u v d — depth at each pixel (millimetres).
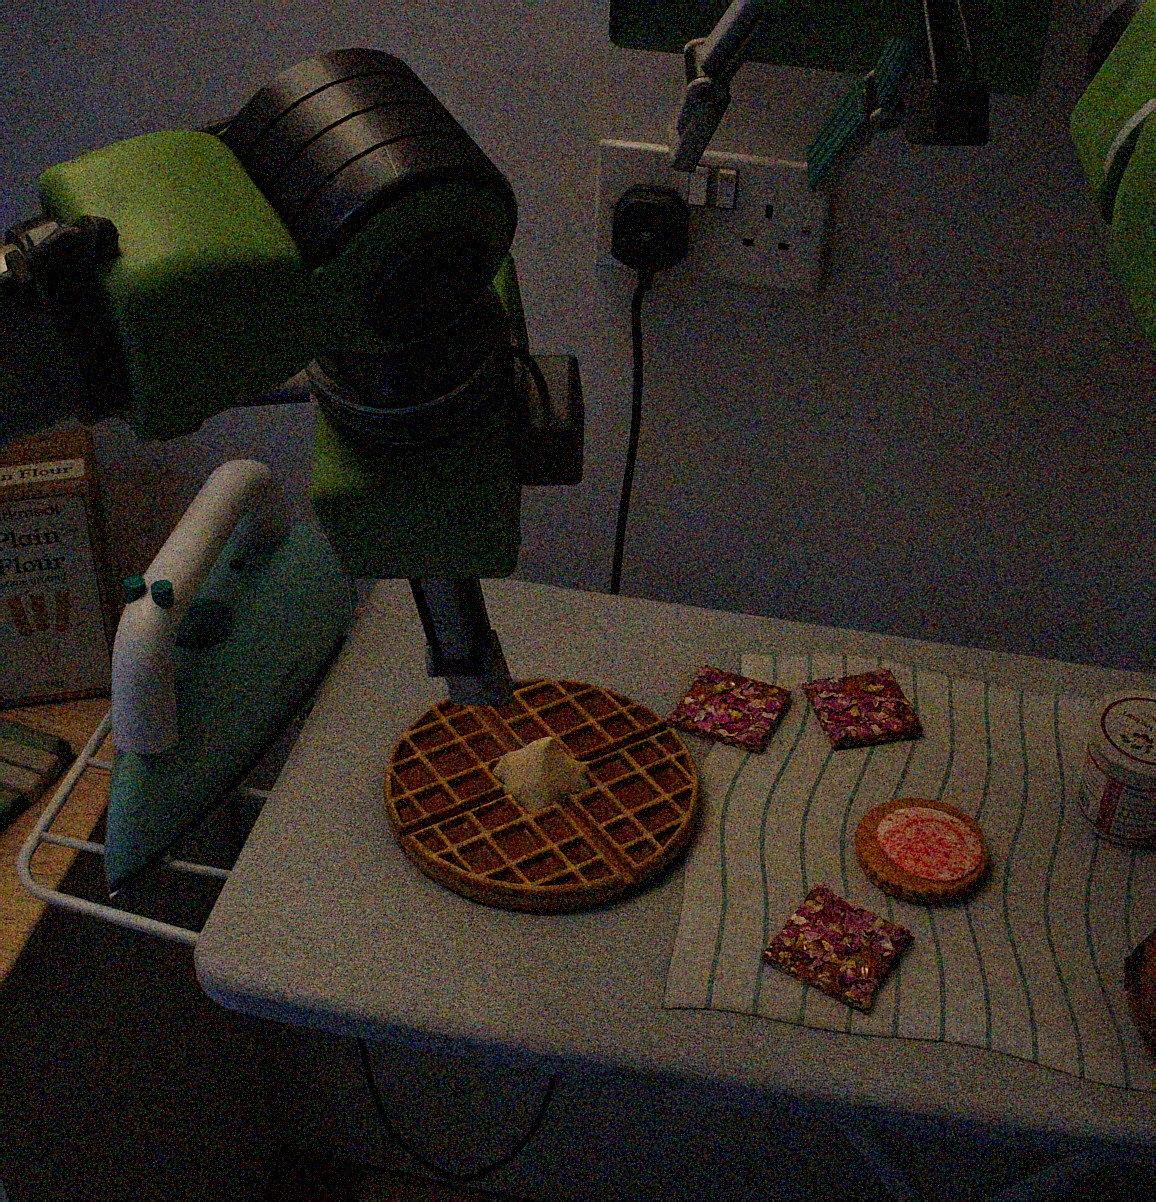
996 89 835
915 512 1087
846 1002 786
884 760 940
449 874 837
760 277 998
